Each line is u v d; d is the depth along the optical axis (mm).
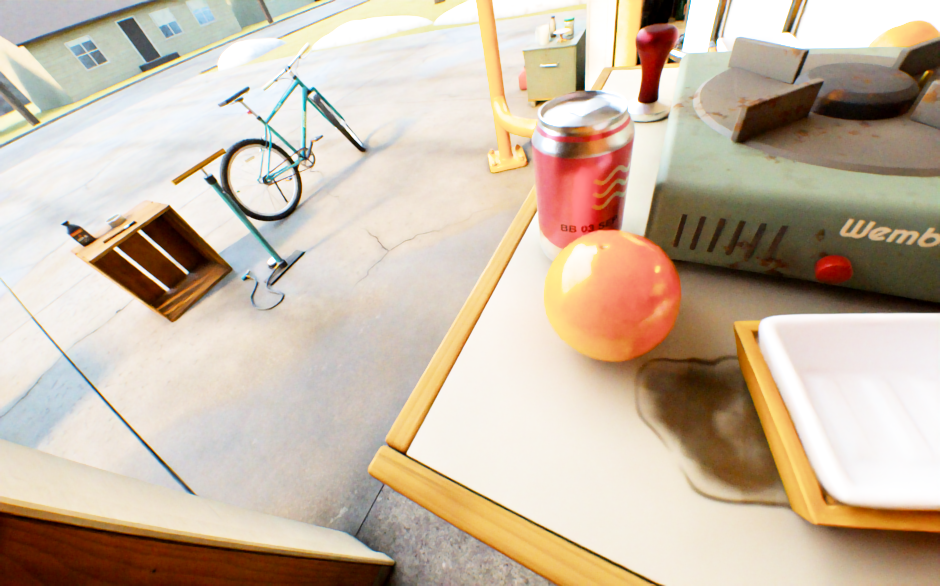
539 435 199
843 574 133
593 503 171
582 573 153
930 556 129
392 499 959
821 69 236
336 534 829
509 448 198
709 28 762
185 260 1979
